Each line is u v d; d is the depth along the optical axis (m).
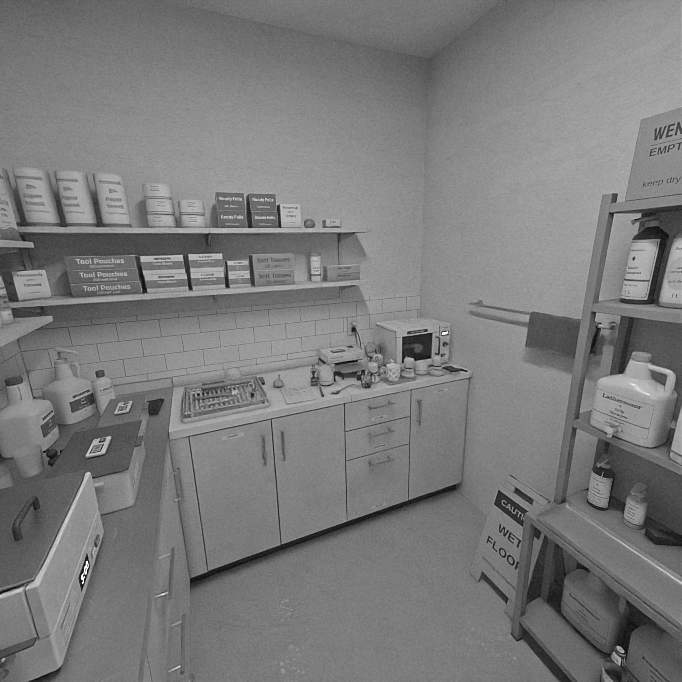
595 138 1.385
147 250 1.820
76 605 0.748
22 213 1.605
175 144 1.764
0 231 1.287
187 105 1.748
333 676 1.411
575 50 1.419
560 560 1.652
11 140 1.540
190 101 1.749
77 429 1.561
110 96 1.630
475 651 1.485
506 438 1.971
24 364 1.734
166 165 1.769
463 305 2.149
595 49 1.356
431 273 2.394
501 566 1.672
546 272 1.629
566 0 1.433
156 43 1.652
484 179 1.891
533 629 1.441
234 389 1.934
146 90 1.674
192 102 1.753
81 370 1.824
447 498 2.350
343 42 1.960
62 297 1.616
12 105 1.519
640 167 1.048
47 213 1.497
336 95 2.007
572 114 1.452
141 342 1.900
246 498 1.736
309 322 2.251
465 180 2.014
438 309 2.372
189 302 1.953
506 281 1.837
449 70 2.034
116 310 1.828
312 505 1.903
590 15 1.361
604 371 1.454
